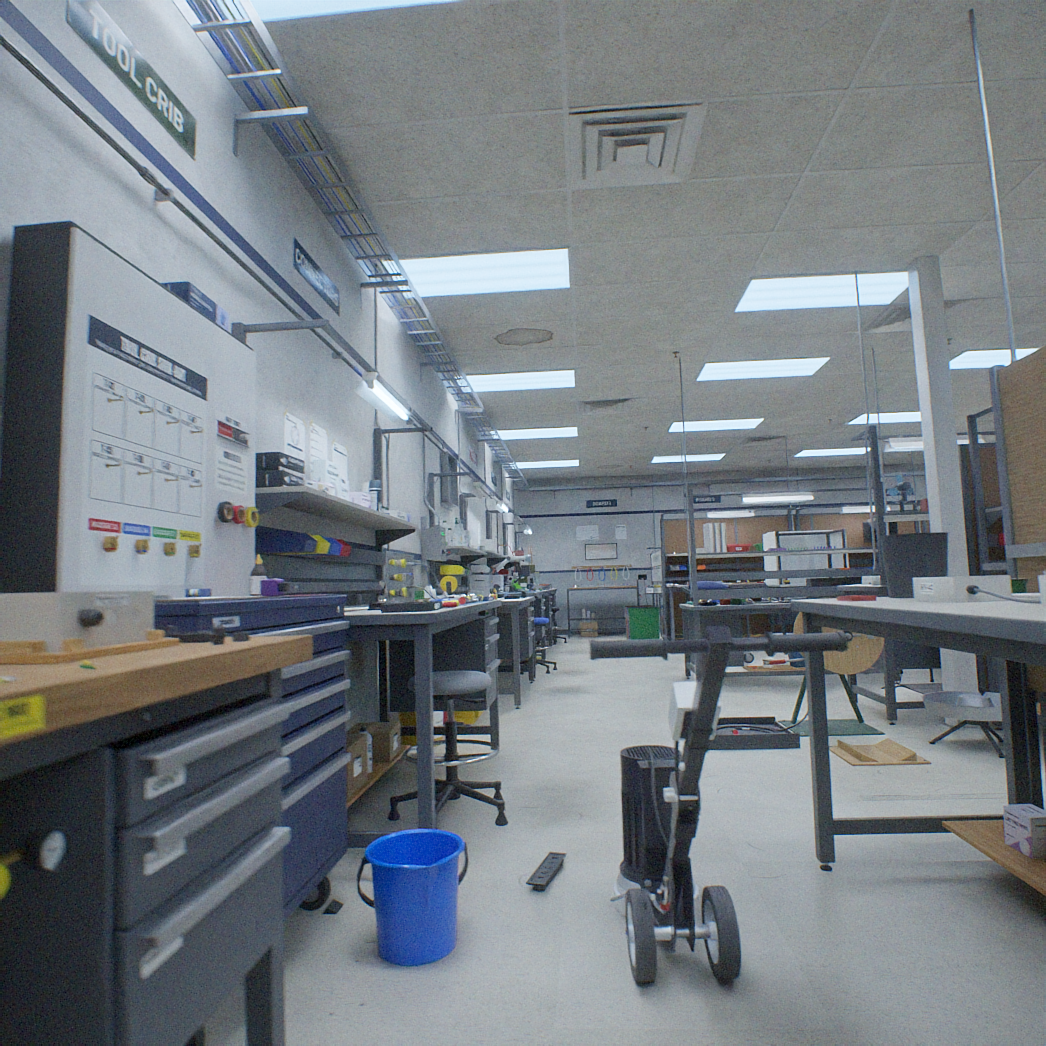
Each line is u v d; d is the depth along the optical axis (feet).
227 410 6.979
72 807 2.507
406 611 7.759
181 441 6.138
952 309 17.515
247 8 6.919
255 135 8.984
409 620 7.564
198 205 7.546
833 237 13.669
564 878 7.436
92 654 2.984
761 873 7.375
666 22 8.212
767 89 9.410
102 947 2.451
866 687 19.292
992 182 7.834
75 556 4.778
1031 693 7.417
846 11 8.076
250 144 8.835
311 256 10.836
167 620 4.549
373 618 7.597
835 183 11.755
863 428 31.817
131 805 2.559
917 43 8.588
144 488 5.584
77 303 4.873
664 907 5.449
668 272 15.088
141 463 5.556
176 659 2.850
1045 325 18.844
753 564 32.762
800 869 7.433
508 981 5.495
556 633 40.576
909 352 20.927
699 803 5.053
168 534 5.892
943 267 15.081
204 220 7.667
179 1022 2.773
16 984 2.463
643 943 5.223
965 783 10.187
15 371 4.804
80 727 2.447
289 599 5.914
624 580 43.369
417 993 5.358
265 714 3.503
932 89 9.438
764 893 6.896
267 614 5.531
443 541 17.596
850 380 23.869
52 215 5.367
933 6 8.002
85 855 2.487
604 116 9.882
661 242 13.726
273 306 9.401
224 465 6.881
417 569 17.073
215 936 3.082
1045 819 6.208
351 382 12.584
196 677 2.926
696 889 6.688
